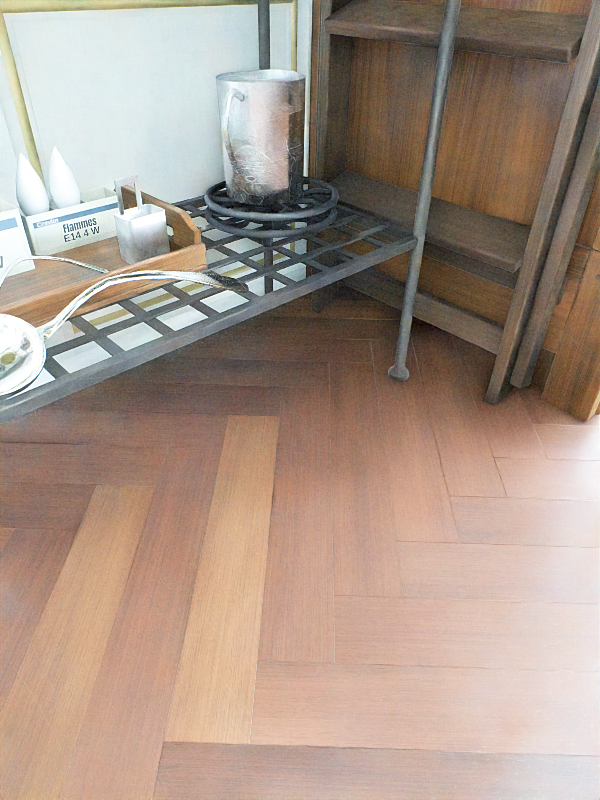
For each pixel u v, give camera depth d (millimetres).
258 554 647
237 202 830
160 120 837
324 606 597
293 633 573
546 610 599
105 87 764
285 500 713
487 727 506
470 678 540
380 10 762
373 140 922
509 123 755
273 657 553
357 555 649
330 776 473
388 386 907
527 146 750
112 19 732
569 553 657
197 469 752
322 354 976
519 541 669
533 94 719
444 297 936
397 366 913
